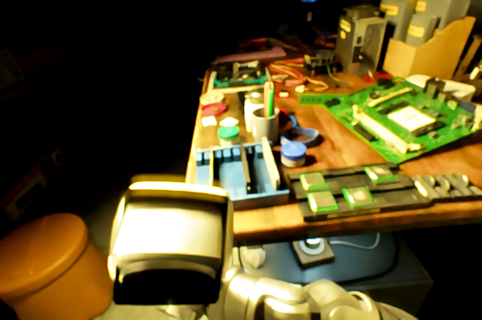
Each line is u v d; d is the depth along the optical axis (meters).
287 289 0.276
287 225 0.376
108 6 5.594
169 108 3.027
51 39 1.953
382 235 0.745
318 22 1.286
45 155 1.756
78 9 5.180
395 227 0.418
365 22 0.752
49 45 1.802
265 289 0.281
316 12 1.260
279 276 0.668
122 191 1.900
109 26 6.044
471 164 0.451
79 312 1.148
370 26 0.797
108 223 1.661
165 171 2.055
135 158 2.236
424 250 1.240
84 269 1.117
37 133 2.241
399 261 0.680
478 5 0.857
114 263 0.163
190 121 2.721
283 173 0.467
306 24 1.286
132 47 5.848
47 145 2.183
